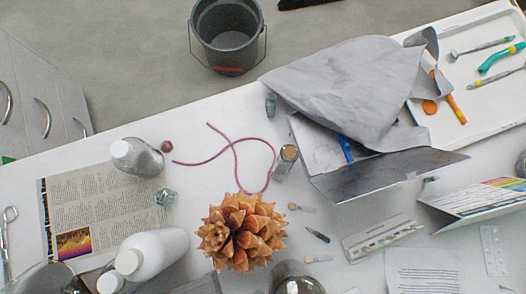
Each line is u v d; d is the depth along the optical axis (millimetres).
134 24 1650
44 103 1071
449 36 665
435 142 608
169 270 544
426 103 617
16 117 903
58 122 1116
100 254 547
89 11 1662
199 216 567
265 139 605
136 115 1529
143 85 1568
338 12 1699
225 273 545
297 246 558
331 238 563
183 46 1626
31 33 1622
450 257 560
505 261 560
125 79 1573
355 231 567
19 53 1029
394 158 523
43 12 1653
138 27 1646
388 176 455
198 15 1392
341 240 561
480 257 562
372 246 533
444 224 574
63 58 1592
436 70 620
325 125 573
